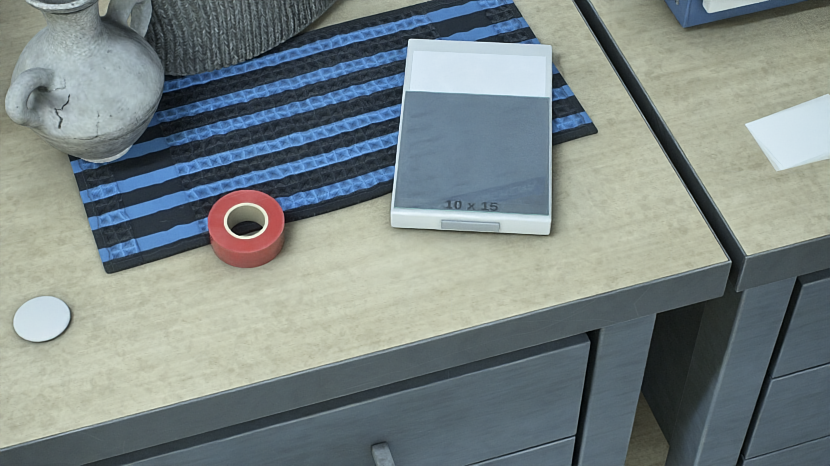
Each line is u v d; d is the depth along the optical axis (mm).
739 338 1110
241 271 965
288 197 1004
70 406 894
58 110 951
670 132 1052
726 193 1012
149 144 1039
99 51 953
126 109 962
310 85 1079
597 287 956
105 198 1004
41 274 963
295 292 953
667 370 1402
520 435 1115
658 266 968
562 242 982
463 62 1071
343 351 921
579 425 1151
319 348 923
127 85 960
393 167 1023
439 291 954
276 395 920
